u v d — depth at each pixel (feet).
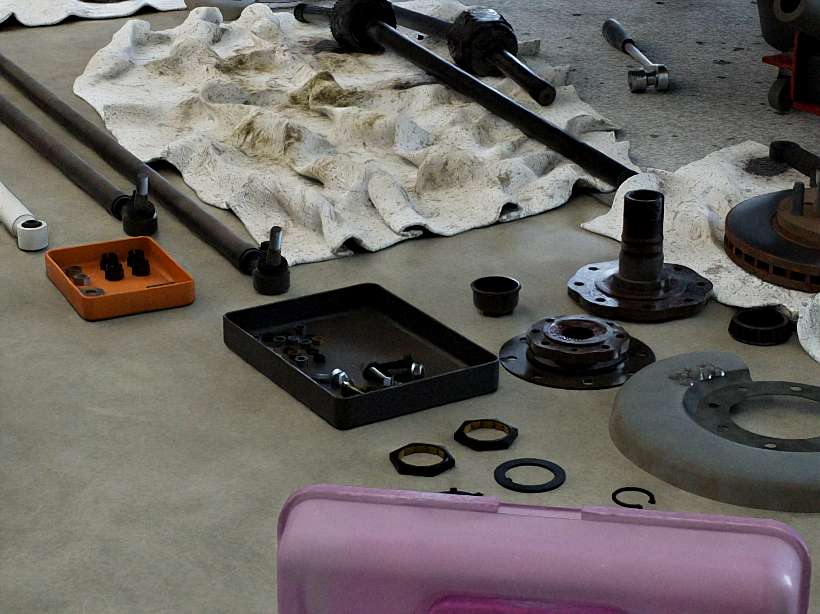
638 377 6.354
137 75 10.096
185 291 7.139
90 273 7.456
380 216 8.077
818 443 5.964
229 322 6.732
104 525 5.594
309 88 9.561
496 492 5.785
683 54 10.576
